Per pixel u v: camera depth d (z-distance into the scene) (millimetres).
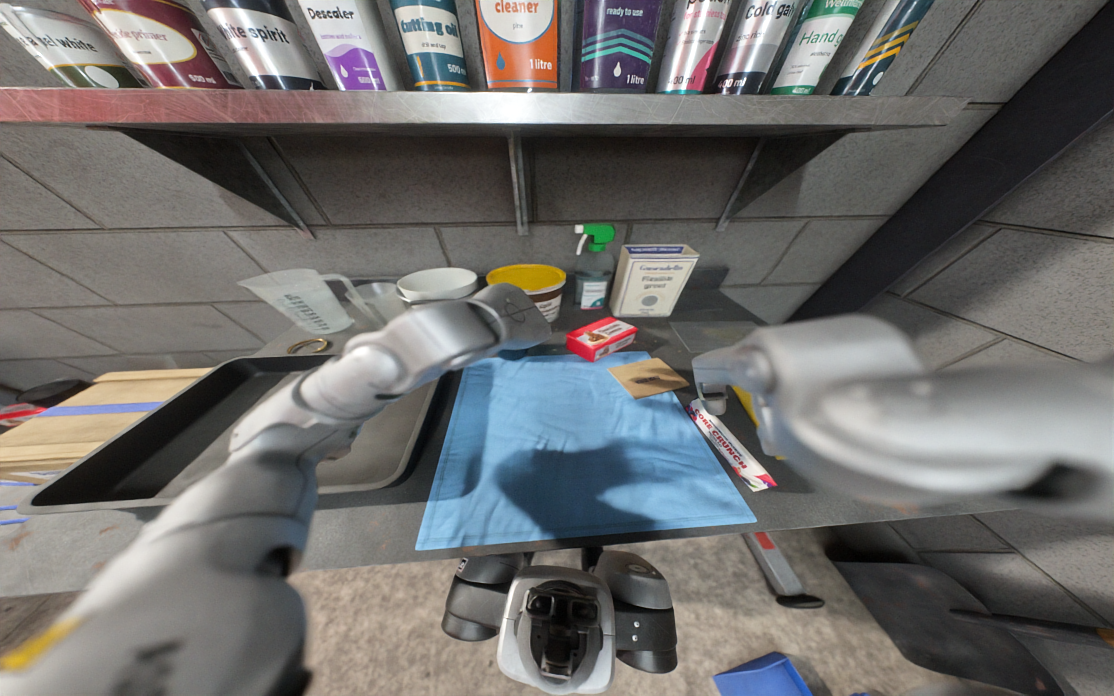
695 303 692
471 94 283
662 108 303
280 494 152
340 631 752
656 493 303
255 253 611
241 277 657
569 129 361
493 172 515
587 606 285
